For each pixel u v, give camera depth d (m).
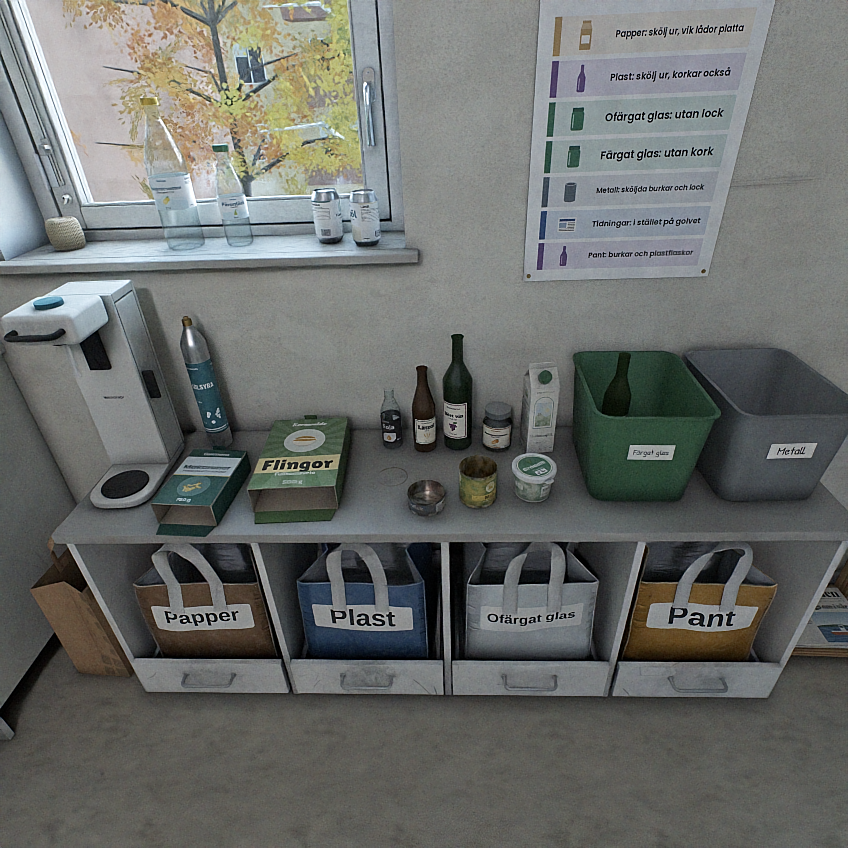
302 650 1.526
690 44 1.008
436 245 1.224
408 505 1.204
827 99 1.051
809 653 1.504
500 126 1.094
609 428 1.077
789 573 1.307
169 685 1.465
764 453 1.096
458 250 1.229
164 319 1.343
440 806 1.250
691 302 1.276
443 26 1.010
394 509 1.199
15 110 1.267
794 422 1.050
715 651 1.391
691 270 1.231
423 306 1.303
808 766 1.292
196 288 1.297
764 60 1.021
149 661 1.419
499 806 1.245
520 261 1.237
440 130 1.101
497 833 1.201
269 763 1.344
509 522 1.150
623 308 1.289
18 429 1.458
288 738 1.394
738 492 1.160
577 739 1.365
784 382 1.277
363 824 1.225
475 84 1.057
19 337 0.977
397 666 1.385
